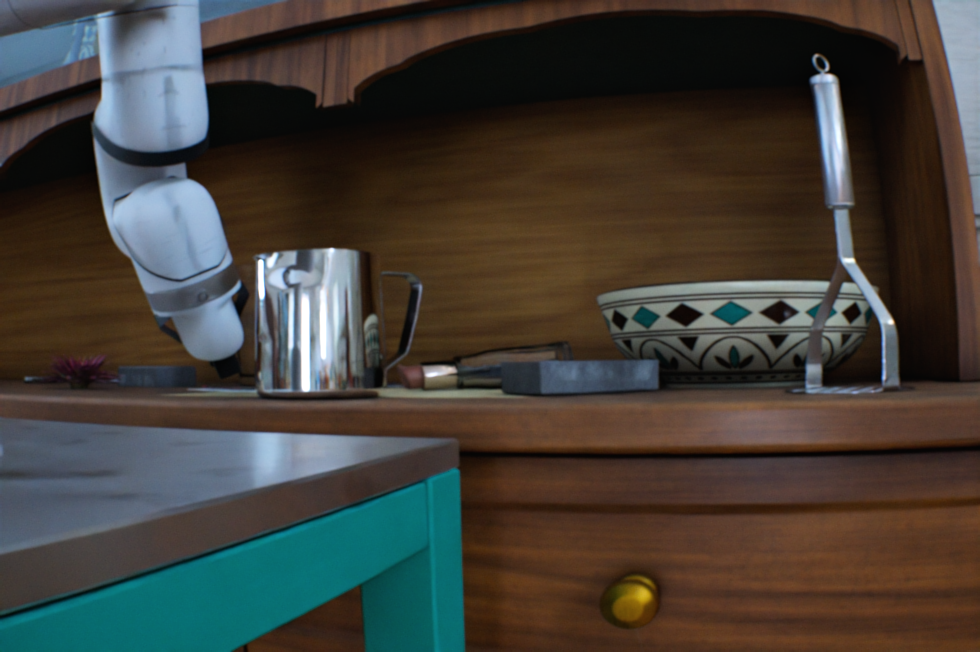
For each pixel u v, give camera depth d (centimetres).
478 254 93.0
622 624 39.2
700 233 85.5
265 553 22.4
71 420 52.3
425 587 34.6
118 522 16.5
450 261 94.0
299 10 67.4
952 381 54.5
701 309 56.1
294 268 50.5
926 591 37.8
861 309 57.1
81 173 113.0
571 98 90.1
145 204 54.3
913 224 65.2
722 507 41.3
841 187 46.4
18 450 29.4
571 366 52.5
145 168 60.2
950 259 53.3
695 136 85.9
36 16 42.0
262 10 68.7
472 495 45.3
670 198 86.6
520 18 63.3
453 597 36.6
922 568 38.0
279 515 23.0
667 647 42.1
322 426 45.9
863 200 80.1
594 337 88.6
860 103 80.3
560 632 43.9
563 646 43.9
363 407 45.2
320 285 50.1
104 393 60.0
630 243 87.8
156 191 55.0
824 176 47.3
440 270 94.3
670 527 42.4
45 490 19.9
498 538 45.3
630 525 43.1
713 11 58.7
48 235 115.2
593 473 43.3
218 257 58.8
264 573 22.3
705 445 39.5
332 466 27.6
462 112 94.3
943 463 37.6
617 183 88.5
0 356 118.1
